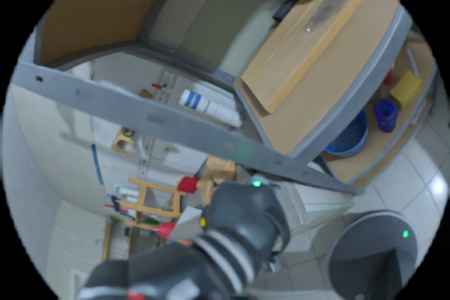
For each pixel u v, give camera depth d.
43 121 0.342
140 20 0.239
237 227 0.097
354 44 0.105
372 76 0.094
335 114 0.132
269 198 0.122
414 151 0.310
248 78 0.326
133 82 0.368
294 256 0.824
